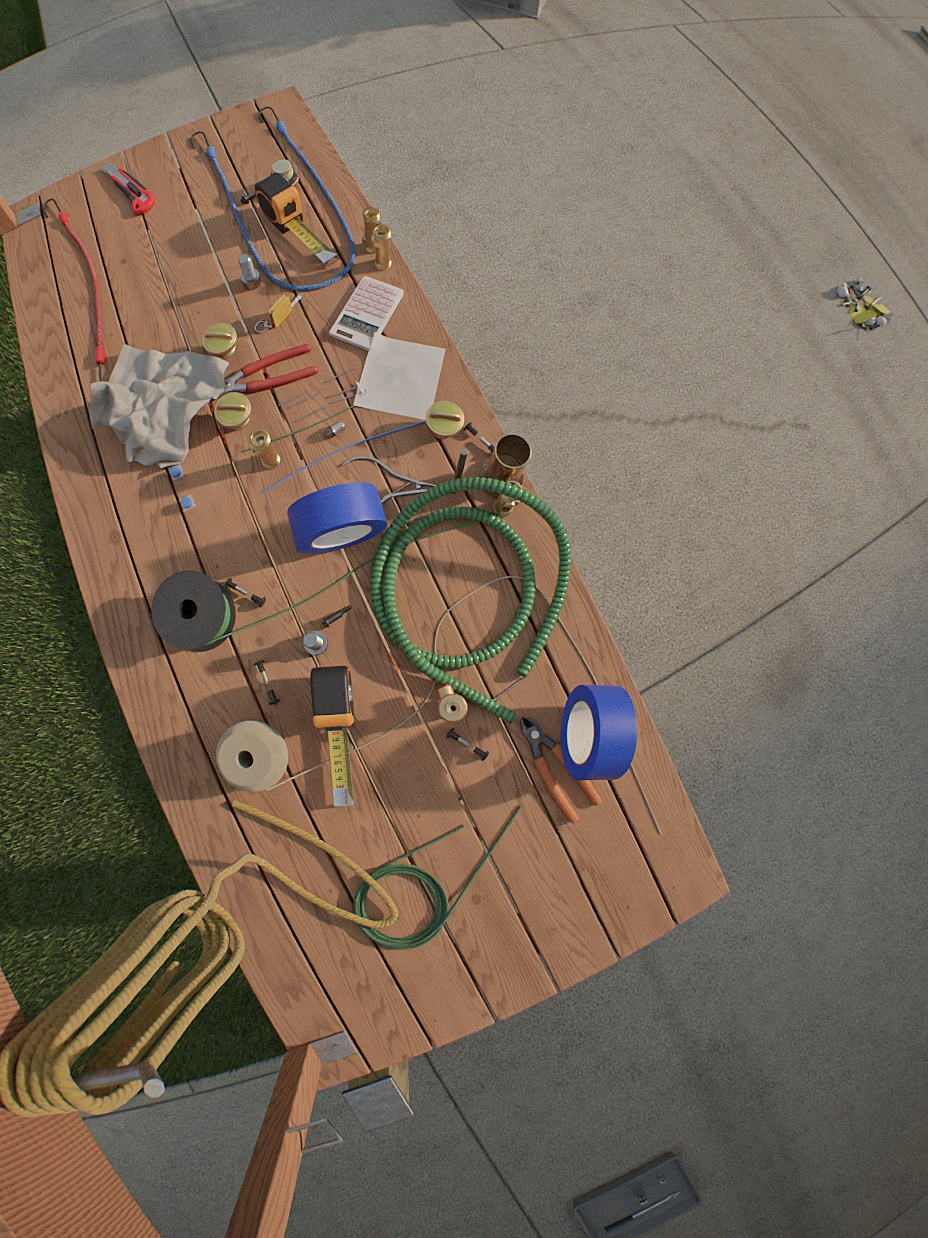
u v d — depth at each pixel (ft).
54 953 4.704
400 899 2.438
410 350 3.080
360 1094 2.963
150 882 4.951
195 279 3.187
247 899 2.421
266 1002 2.293
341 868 2.470
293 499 2.880
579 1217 3.899
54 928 4.770
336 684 2.418
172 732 2.603
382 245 3.005
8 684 5.360
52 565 5.682
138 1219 0.776
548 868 2.477
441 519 2.818
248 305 3.143
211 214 3.307
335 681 2.421
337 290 3.169
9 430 6.032
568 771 2.468
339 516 2.464
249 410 2.857
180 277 3.191
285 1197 1.314
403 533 2.795
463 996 2.319
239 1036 4.580
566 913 2.422
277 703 2.648
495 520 2.804
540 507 2.565
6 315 6.418
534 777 2.582
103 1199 0.747
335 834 2.508
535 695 2.673
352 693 2.543
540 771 2.554
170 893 4.932
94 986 1.038
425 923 2.410
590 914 2.419
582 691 2.457
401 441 2.958
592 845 2.503
